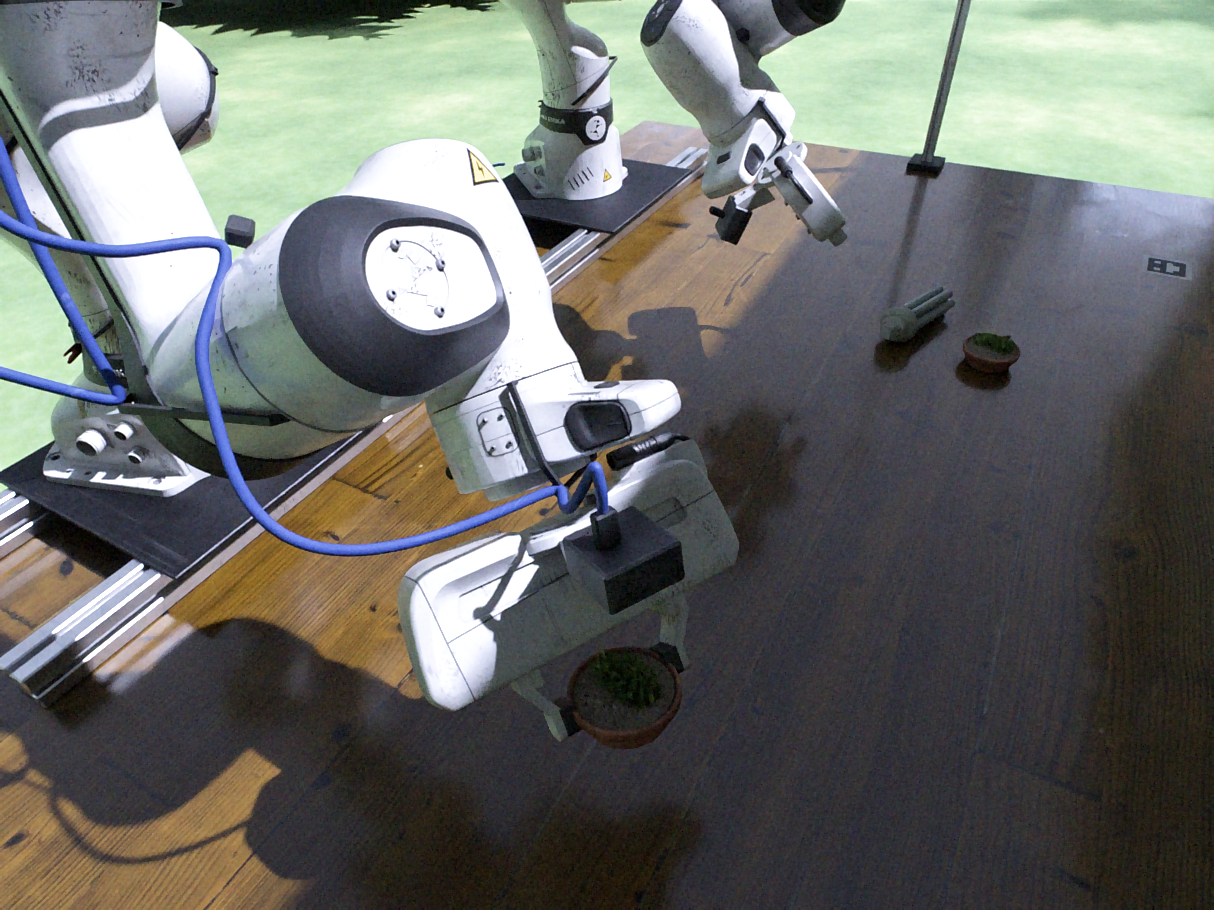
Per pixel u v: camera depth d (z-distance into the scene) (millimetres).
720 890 503
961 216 1293
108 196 347
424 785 564
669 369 970
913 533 740
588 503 456
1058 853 513
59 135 334
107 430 737
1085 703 597
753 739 583
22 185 576
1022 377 932
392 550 344
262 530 768
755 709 602
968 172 1442
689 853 521
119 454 758
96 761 587
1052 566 703
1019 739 576
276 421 330
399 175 359
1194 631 644
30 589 723
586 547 352
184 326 340
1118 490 776
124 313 365
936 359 968
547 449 380
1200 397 889
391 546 344
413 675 637
